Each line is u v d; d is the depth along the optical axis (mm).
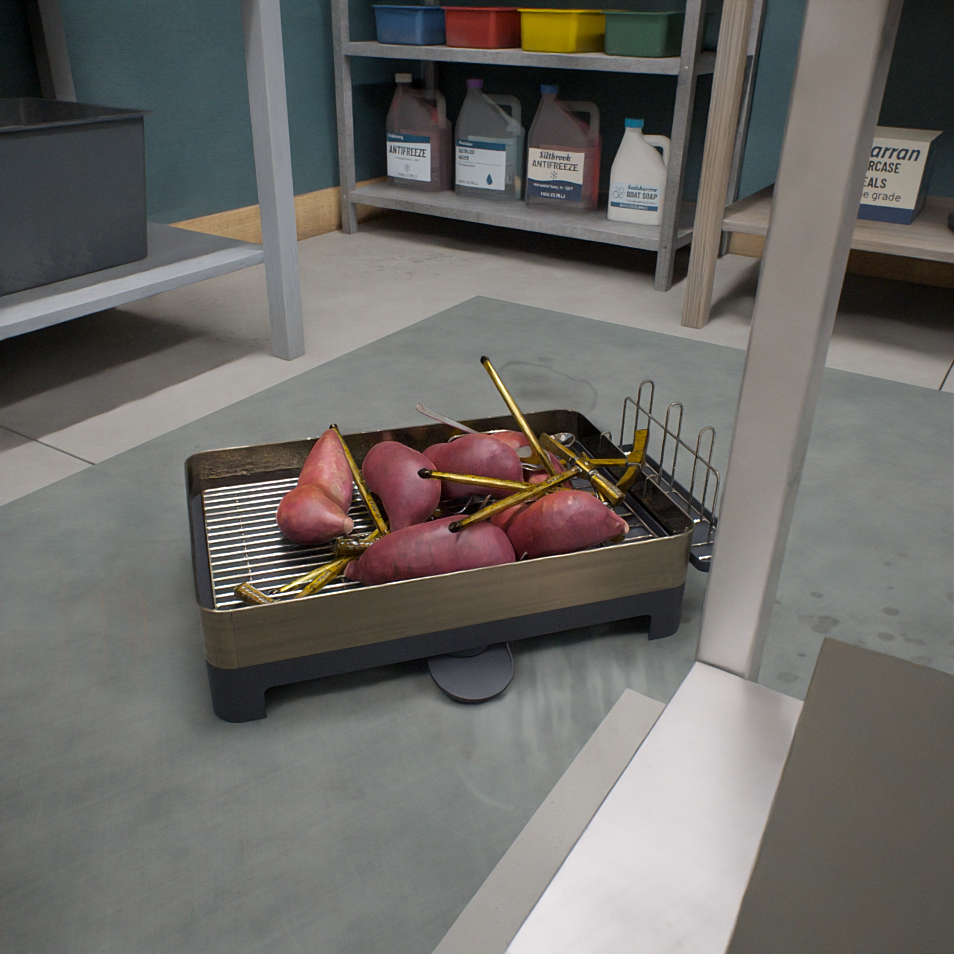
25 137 1306
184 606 1015
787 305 449
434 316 1948
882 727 288
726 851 436
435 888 700
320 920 674
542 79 2586
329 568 918
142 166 1494
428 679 913
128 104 1978
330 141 2539
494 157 2392
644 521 1041
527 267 2315
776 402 471
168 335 1813
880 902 232
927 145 1744
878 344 1835
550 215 2311
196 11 2059
